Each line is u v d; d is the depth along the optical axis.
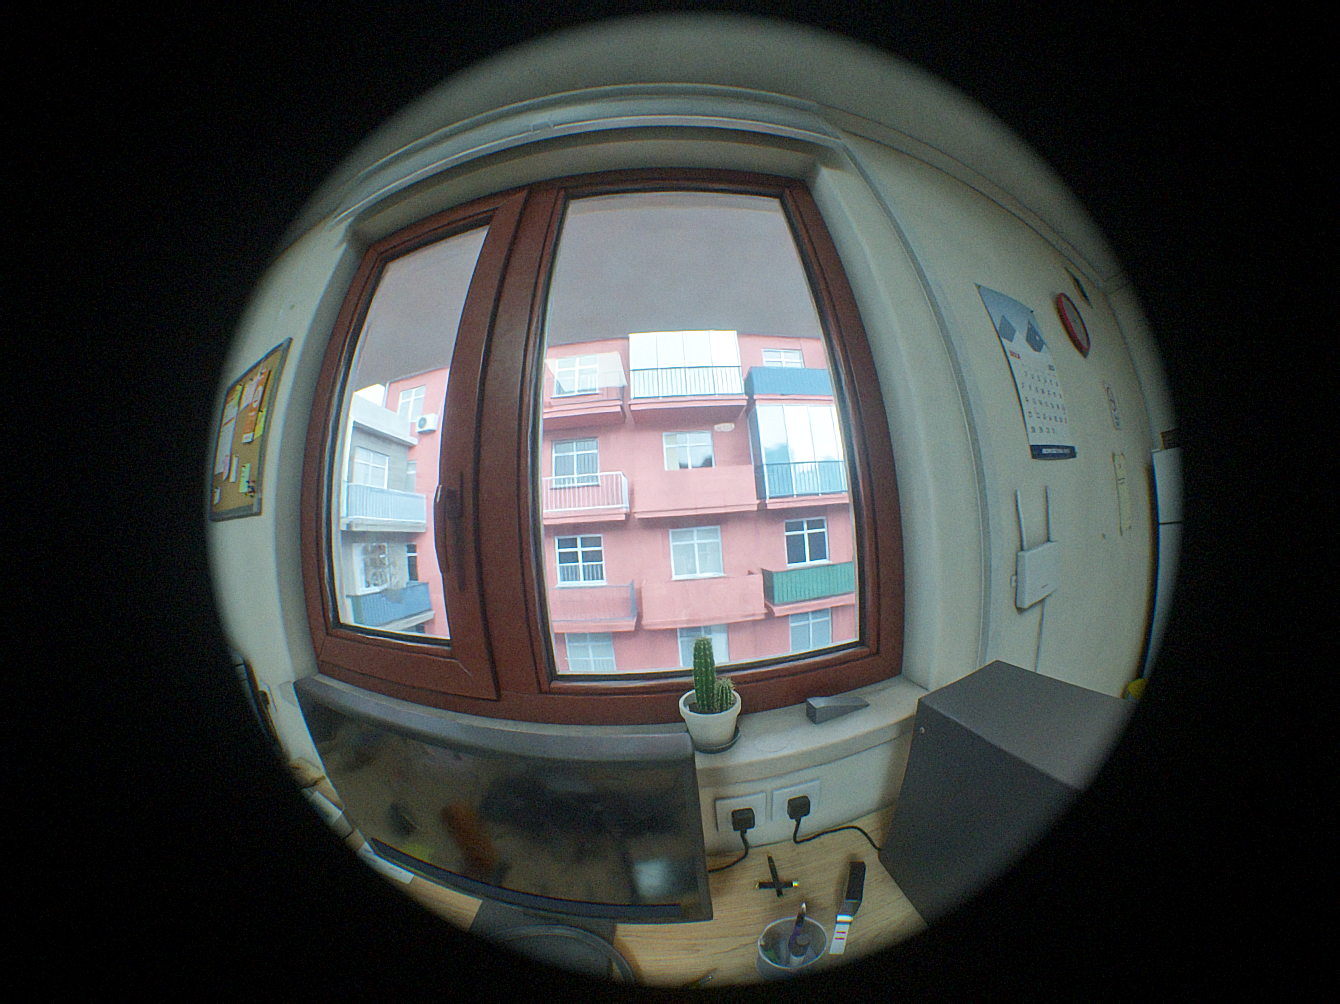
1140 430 0.664
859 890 0.192
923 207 0.566
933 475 0.470
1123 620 0.527
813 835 0.376
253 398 0.344
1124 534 0.554
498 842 0.174
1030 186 0.502
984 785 0.163
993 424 0.497
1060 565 0.490
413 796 0.170
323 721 0.164
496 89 0.358
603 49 0.321
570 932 0.166
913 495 0.517
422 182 0.459
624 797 0.195
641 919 0.171
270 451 0.362
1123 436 0.608
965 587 0.457
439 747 0.183
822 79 0.422
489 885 0.160
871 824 0.363
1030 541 0.483
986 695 0.251
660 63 0.401
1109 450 0.572
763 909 0.231
